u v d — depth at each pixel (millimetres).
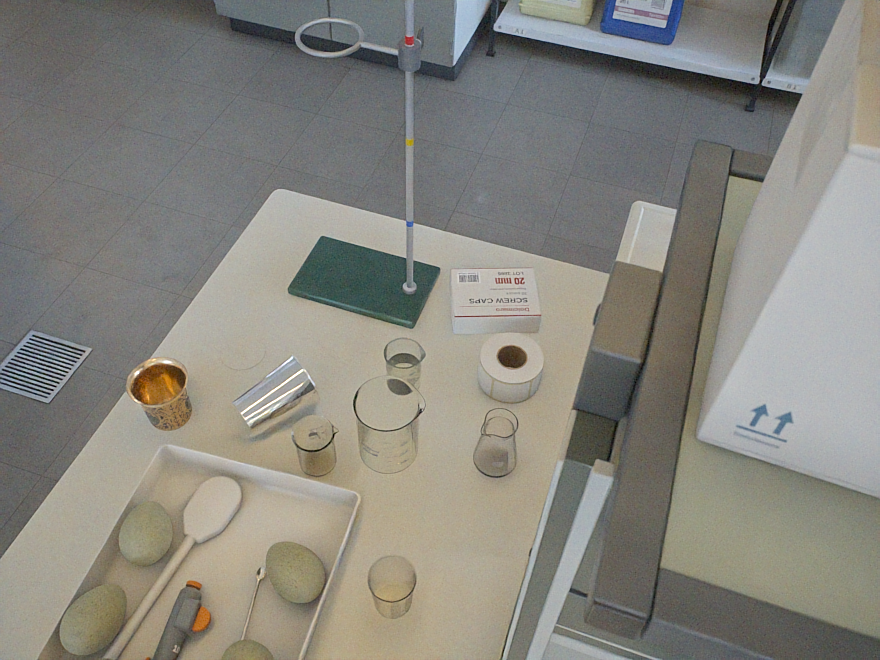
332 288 1230
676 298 451
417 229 1343
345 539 946
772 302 315
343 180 2789
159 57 3224
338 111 3041
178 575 949
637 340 429
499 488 1039
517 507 1023
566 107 3106
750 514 372
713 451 393
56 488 1019
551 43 3392
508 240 2627
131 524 926
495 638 918
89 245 2547
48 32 3306
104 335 2320
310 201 1378
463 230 2650
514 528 1004
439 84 3176
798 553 360
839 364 326
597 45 3133
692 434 398
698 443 395
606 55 3346
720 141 2999
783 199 355
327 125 2984
